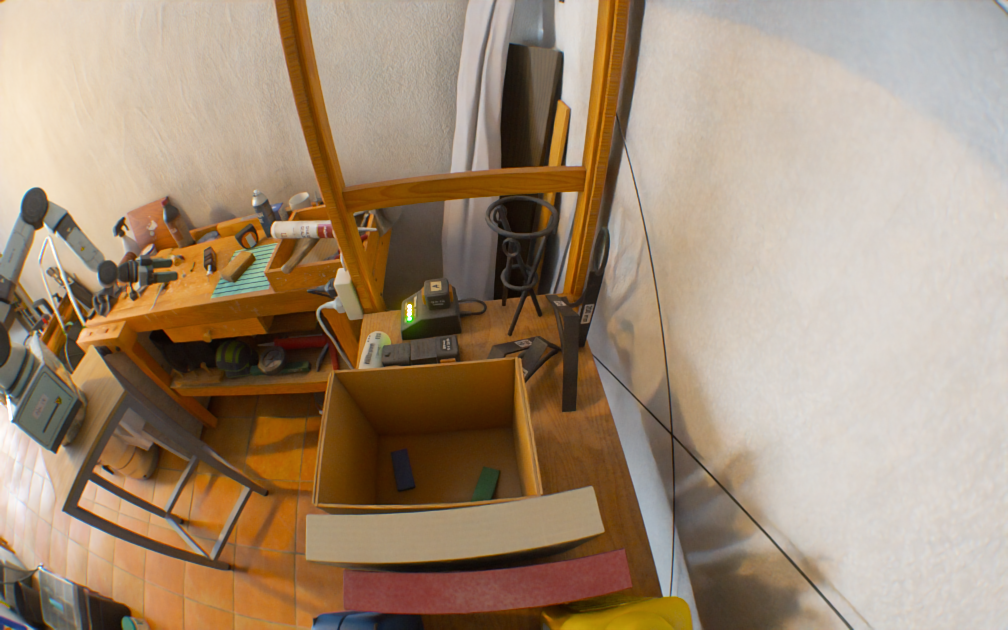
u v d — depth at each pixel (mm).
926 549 82
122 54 539
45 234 812
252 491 1145
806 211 227
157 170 915
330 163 514
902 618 71
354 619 241
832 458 203
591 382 647
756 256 300
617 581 250
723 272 358
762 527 279
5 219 570
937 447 101
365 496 451
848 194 180
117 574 729
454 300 707
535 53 784
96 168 776
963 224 83
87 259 510
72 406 455
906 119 108
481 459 546
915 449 120
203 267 948
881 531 132
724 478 360
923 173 108
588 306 611
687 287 437
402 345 650
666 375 513
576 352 587
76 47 385
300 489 1278
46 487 814
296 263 806
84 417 512
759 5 198
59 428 399
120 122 711
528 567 264
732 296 346
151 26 532
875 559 127
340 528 266
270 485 1271
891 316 153
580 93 707
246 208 1156
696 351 426
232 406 1516
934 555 72
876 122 135
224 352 1123
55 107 478
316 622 226
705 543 385
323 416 377
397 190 585
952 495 76
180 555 733
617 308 687
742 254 321
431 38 869
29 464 832
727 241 344
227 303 855
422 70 941
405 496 501
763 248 289
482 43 778
